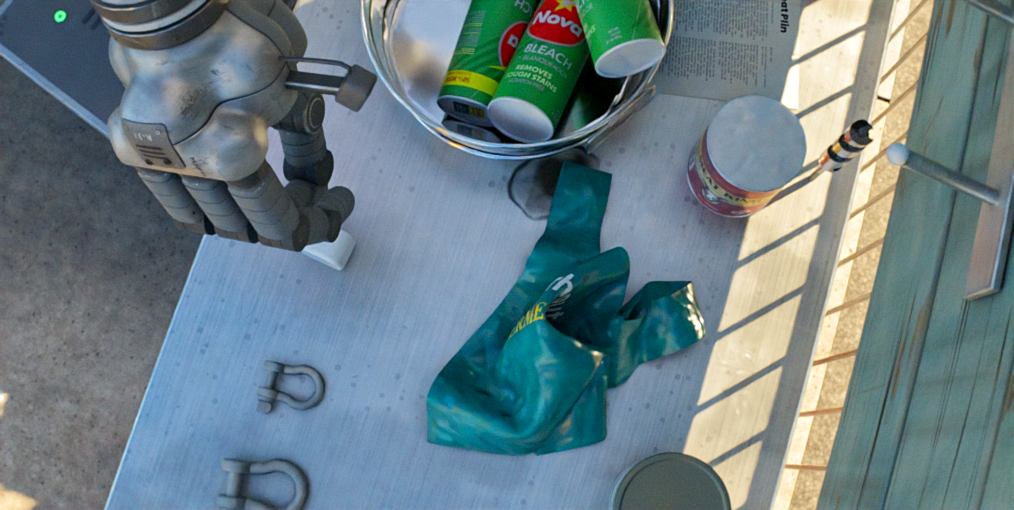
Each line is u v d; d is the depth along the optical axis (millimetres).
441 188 970
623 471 911
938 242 743
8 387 1795
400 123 984
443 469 914
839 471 804
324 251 906
